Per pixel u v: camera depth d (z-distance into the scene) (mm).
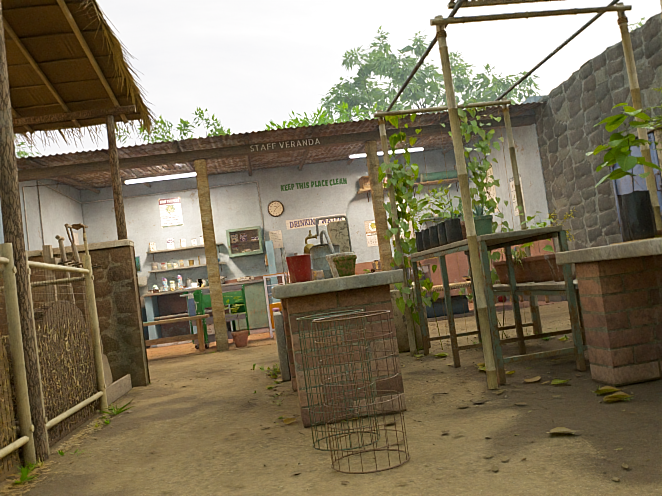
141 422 3540
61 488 2341
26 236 7925
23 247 2906
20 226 2906
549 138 8094
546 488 1702
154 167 9411
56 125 5683
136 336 5208
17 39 4278
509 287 4220
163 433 3167
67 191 9963
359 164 11218
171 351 8816
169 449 2790
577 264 3023
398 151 10052
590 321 2966
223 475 2264
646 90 6025
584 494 1618
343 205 11136
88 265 4116
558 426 2317
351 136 8147
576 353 3311
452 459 2086
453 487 1812
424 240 4506
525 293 3920
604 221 7041
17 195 2913
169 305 10708
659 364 2840
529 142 8663
